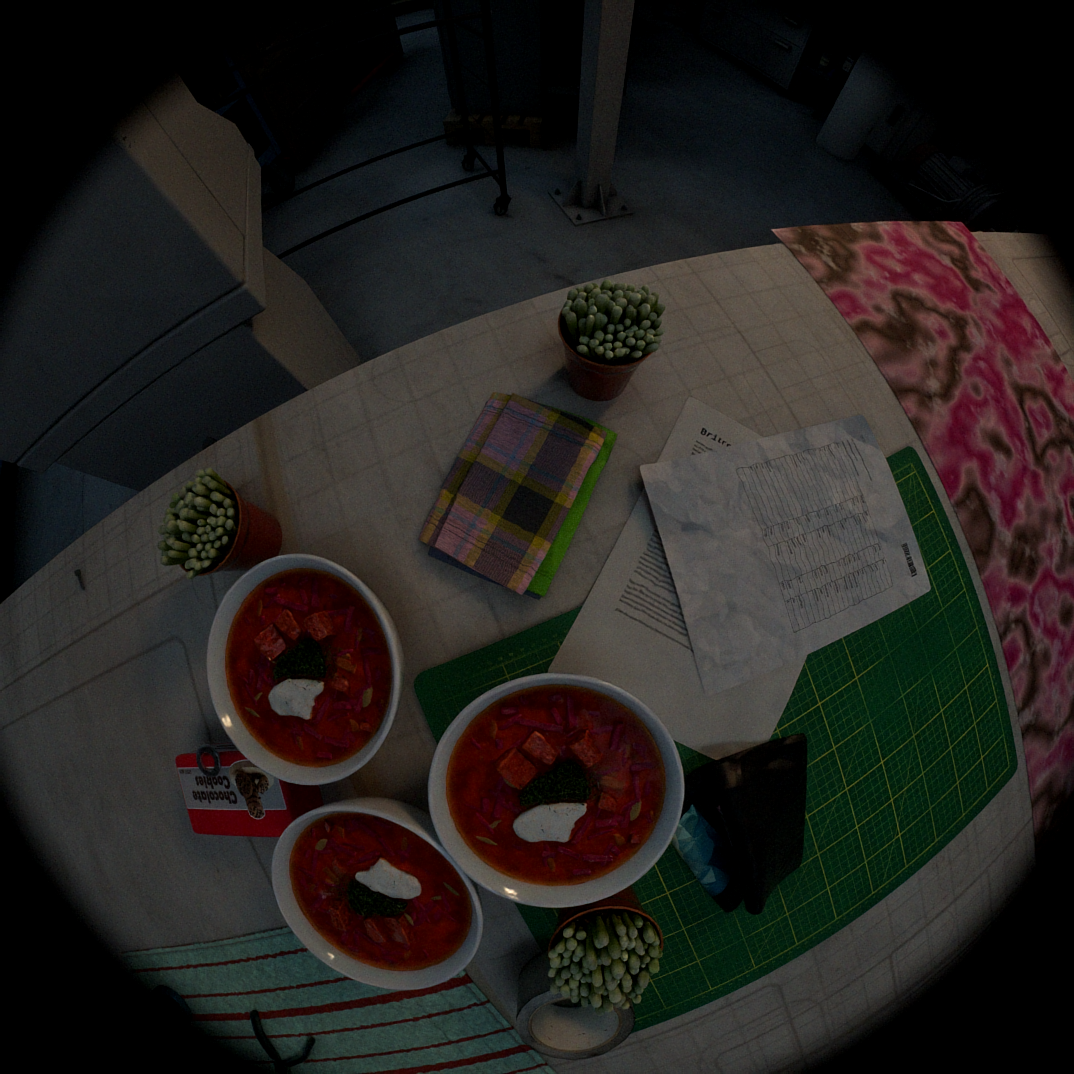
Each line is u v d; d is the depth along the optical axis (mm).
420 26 612
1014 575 303
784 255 386
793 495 324
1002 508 319
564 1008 237
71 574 329
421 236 1391
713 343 359
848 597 305
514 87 1248
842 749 280
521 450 325
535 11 887
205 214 332
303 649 237
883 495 322
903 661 292
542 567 309
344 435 347
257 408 656
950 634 294
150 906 253
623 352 259
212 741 294
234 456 348
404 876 208
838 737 283
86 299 292
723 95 1688
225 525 241
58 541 1186
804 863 261
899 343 360
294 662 237
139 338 389
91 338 337
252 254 459
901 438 337
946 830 253
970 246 410
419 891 207
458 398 351
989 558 308
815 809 271
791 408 344
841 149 1491
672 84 1706
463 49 1072
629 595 311
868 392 348
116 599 322
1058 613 291
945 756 270
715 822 267
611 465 335
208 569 257
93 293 292
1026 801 250
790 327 363
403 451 342
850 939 240
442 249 1369
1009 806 252
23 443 375
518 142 1531
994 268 402
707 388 349
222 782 243
